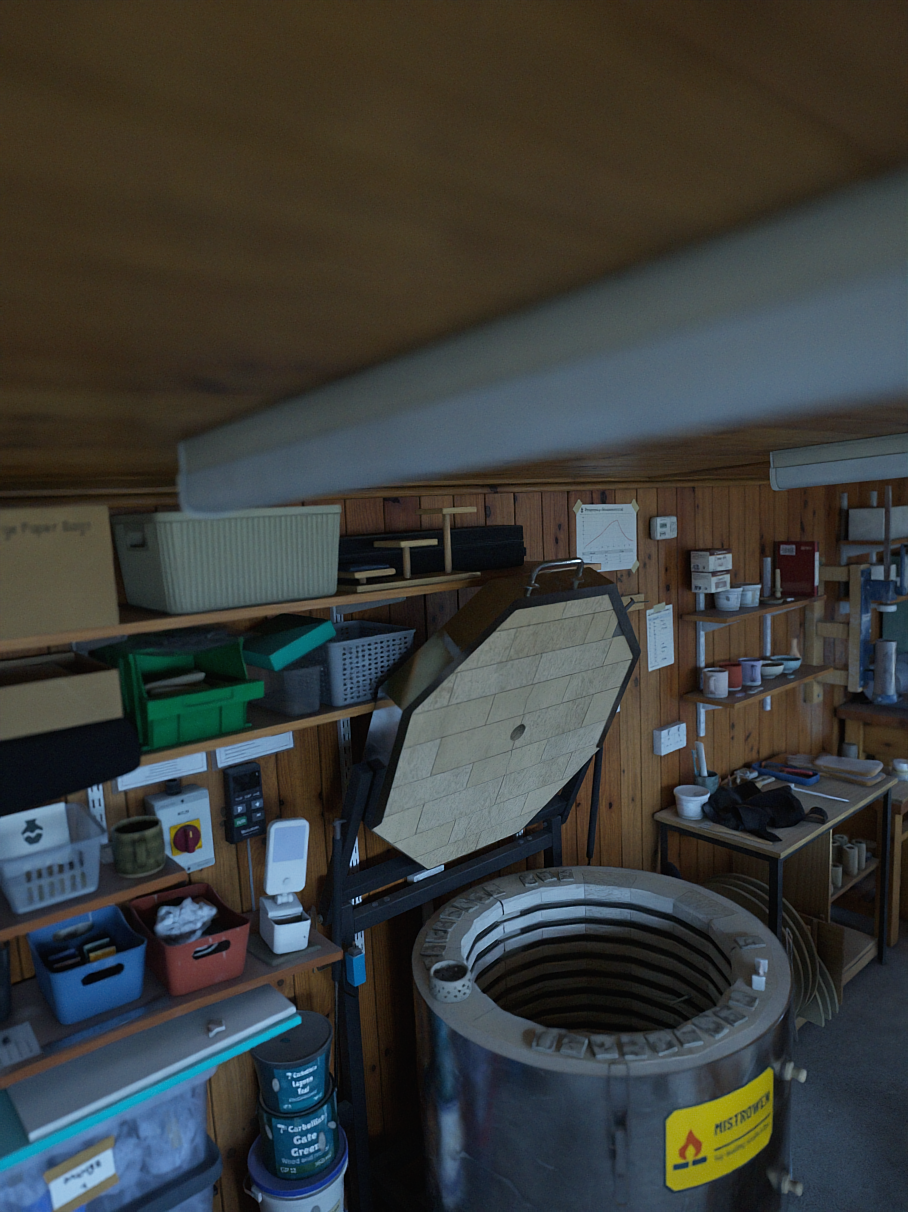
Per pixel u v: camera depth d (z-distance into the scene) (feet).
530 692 6.003
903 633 12.672
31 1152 3.873
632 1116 4.505
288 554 4.878
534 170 1.054
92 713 4.151
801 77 0.868
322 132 0.912
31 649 4.842
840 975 8.893
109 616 4.186
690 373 1.421
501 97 0.868
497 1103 4.776
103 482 4.555
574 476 7.483
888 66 0.856
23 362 1.804
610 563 8.374
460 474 6.143
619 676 6.752
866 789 9.482
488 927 6.523
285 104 0.847
